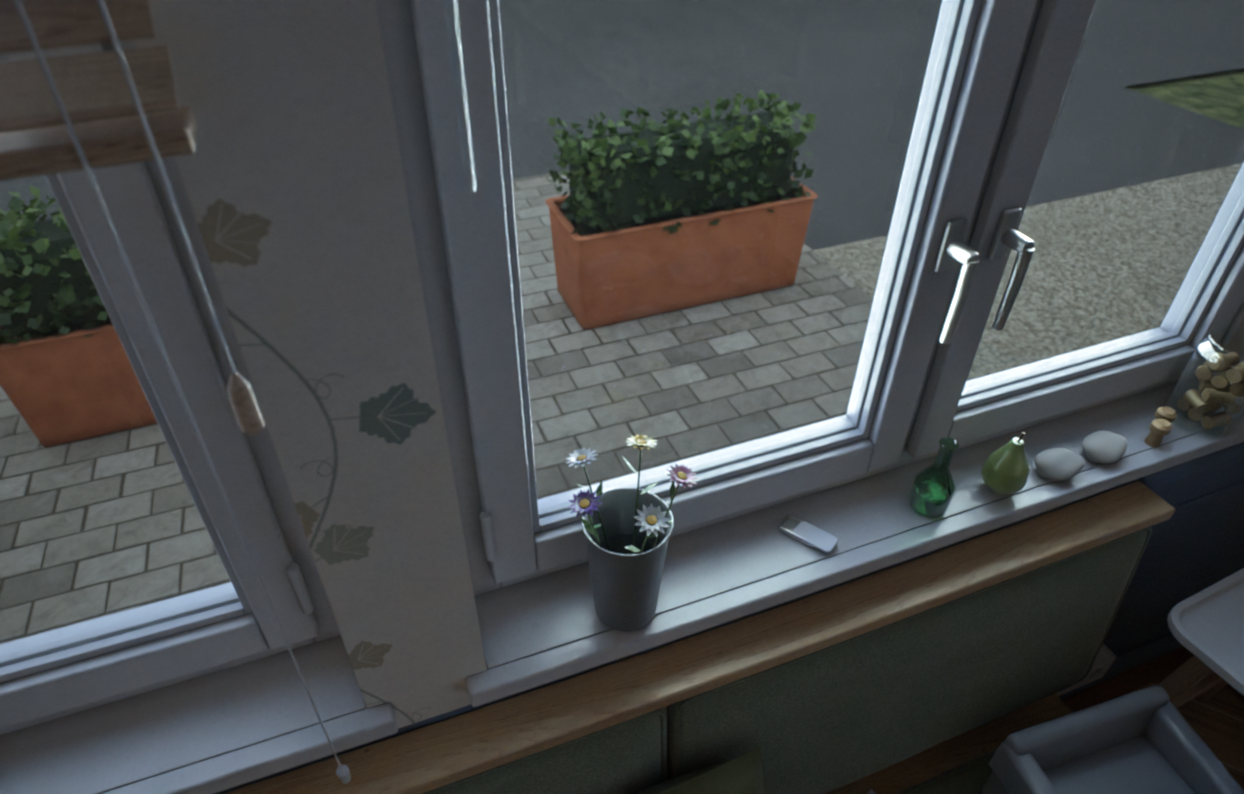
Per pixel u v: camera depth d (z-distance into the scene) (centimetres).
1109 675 195.2
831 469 117.5
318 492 74.3
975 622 125.8
